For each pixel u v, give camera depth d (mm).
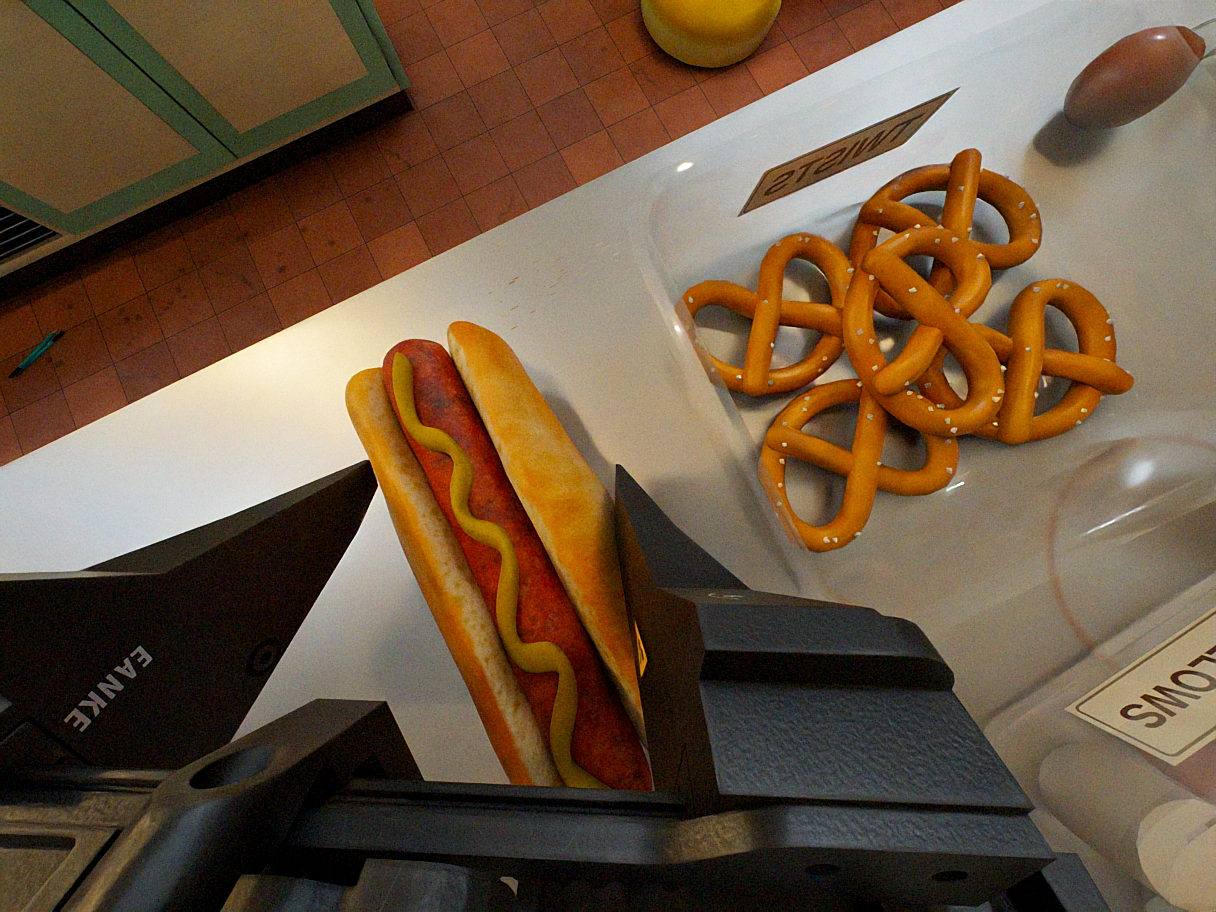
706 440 157
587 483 120
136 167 944
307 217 1148
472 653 107
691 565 76
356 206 1150
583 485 118
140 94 840
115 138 881
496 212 1141
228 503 157
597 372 161
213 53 833
